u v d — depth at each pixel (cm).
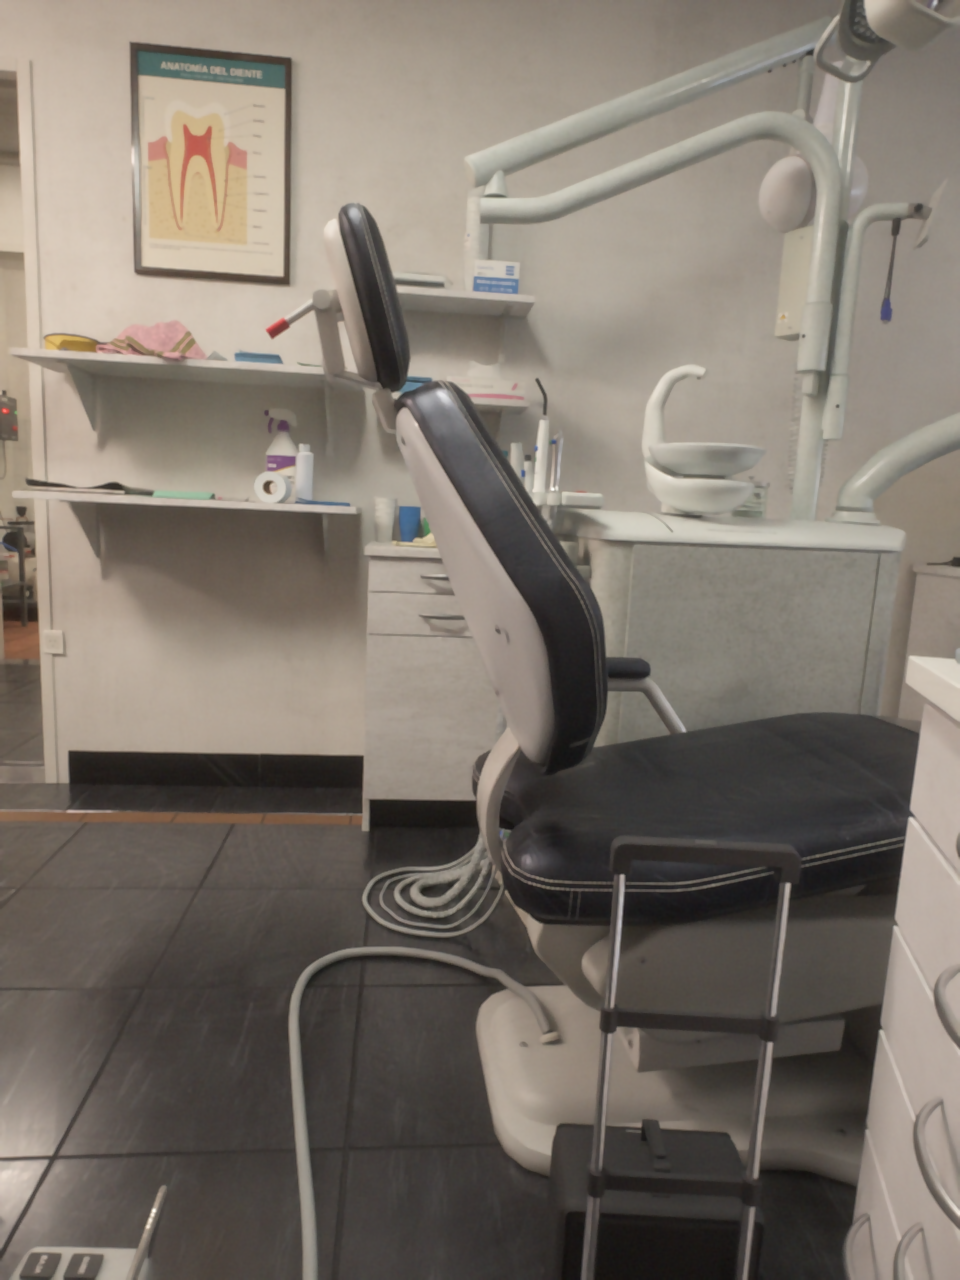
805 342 182.6
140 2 221.5
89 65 222.9
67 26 220.9
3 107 336.5
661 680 166.5
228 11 223.8
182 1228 101.8
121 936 168.2
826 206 177.7
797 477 192.9
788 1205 109.6
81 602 246.0
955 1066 56.4
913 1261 61.3
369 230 98.9
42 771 264.1
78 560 243.9
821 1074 126.1
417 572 215.8
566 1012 138.7
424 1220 104.6
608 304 245.5
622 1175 78.8
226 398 240.2
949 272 253.1
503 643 102.0
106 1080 126.8
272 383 235.0
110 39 222.3
